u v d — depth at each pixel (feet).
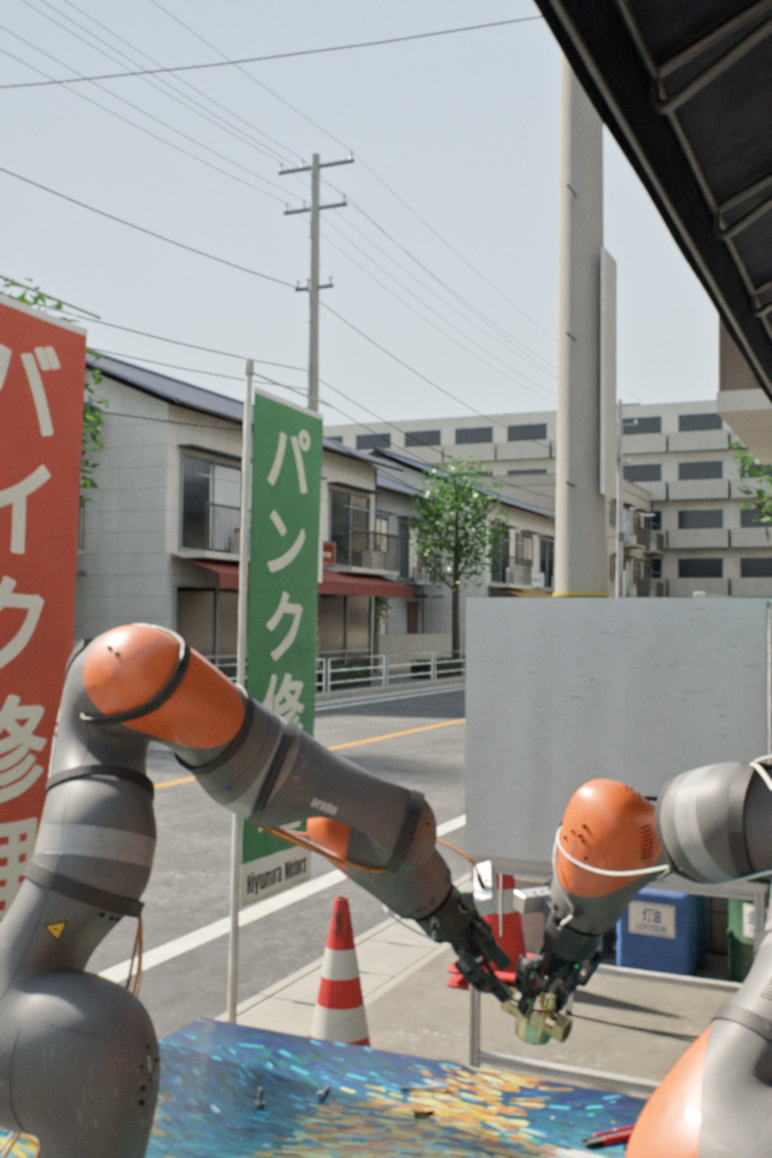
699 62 7.119
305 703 11.961
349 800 4.790
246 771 4.652
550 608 12.098
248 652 10.919
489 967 5.158
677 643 11.547
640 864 4.779
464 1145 6.396
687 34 6.775
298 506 11.853
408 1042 14.539
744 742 11.207
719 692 11.341
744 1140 3.021
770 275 11.384
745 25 6.942
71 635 8.618
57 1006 4.004
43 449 8.330
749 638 11.231
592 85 5.788
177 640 4.501
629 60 6.552
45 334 8.365
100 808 4.283
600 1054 14.200
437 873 5.074
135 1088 3.992
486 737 12.351
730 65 7.299
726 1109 3.118
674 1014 15.678
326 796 4.772
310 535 12.090
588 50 5.370
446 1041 14.586
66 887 4.170
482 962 5.162
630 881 4.817
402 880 4.992
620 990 16.678
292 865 11.679
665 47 6.808
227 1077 7.311
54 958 4.209
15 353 8.075
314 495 12.157
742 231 9.986
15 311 8.080
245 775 4.656
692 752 11.449
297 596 11.813
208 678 4.494
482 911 5.049
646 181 6.966
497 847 12.254
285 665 11.595
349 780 4.828
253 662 11.015
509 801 12.199
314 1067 7.489
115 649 4.402
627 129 6.182
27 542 8.166
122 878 4.250
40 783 8.295
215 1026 8.223
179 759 4.684
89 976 4.186
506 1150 6.341
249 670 10.936
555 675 12.052
